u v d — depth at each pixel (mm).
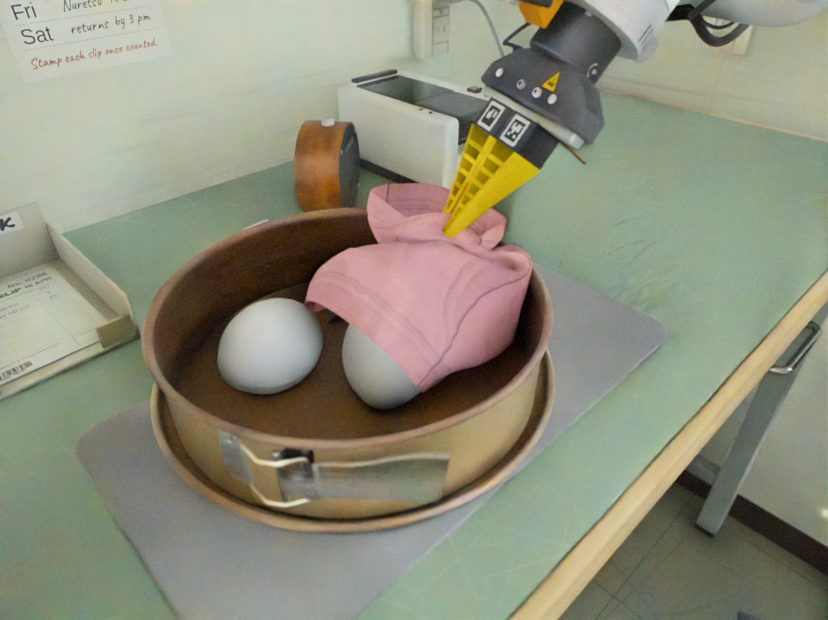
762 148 827
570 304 515
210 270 463
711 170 765
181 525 339
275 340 386
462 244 409
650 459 383
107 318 502
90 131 621
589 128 352
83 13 571
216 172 741
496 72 414
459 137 649
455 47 902
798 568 1178
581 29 360
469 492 342
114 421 405
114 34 596
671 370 453
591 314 503
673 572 1172
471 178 414
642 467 378
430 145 652
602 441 396
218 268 470
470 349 408
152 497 355
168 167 696
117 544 335
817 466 1094
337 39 780
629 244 610
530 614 303
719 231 632
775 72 887
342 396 419
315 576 314
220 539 332
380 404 391
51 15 555
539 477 372
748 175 752
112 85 617
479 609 305
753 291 539
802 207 678
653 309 517
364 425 397
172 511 347
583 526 344
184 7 634
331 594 306
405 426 396
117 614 303
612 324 492
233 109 721
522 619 301
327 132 608
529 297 439
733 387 438
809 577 1163
